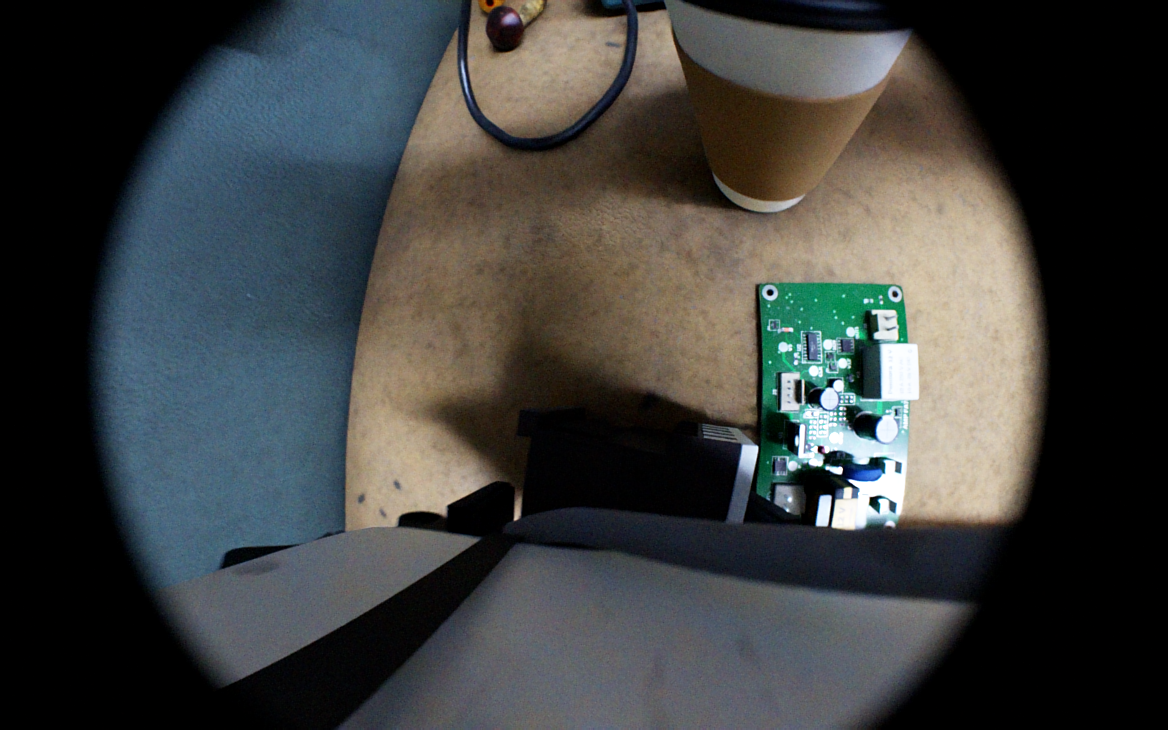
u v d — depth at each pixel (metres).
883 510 0.085
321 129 0.155
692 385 0.125
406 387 0.186
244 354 0.141
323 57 0.135
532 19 0.179
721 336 0.122
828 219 0.107
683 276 0.130
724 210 0.125
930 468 0.083
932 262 0.087
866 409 0.095
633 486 0.087
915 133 0.087
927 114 0.083
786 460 0.106
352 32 0.144
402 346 0.190
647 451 0.086
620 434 0.107
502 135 0.162
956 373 0.081
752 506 0.084
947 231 0.083
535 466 0.099
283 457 0.166
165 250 0.091
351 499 0.203
